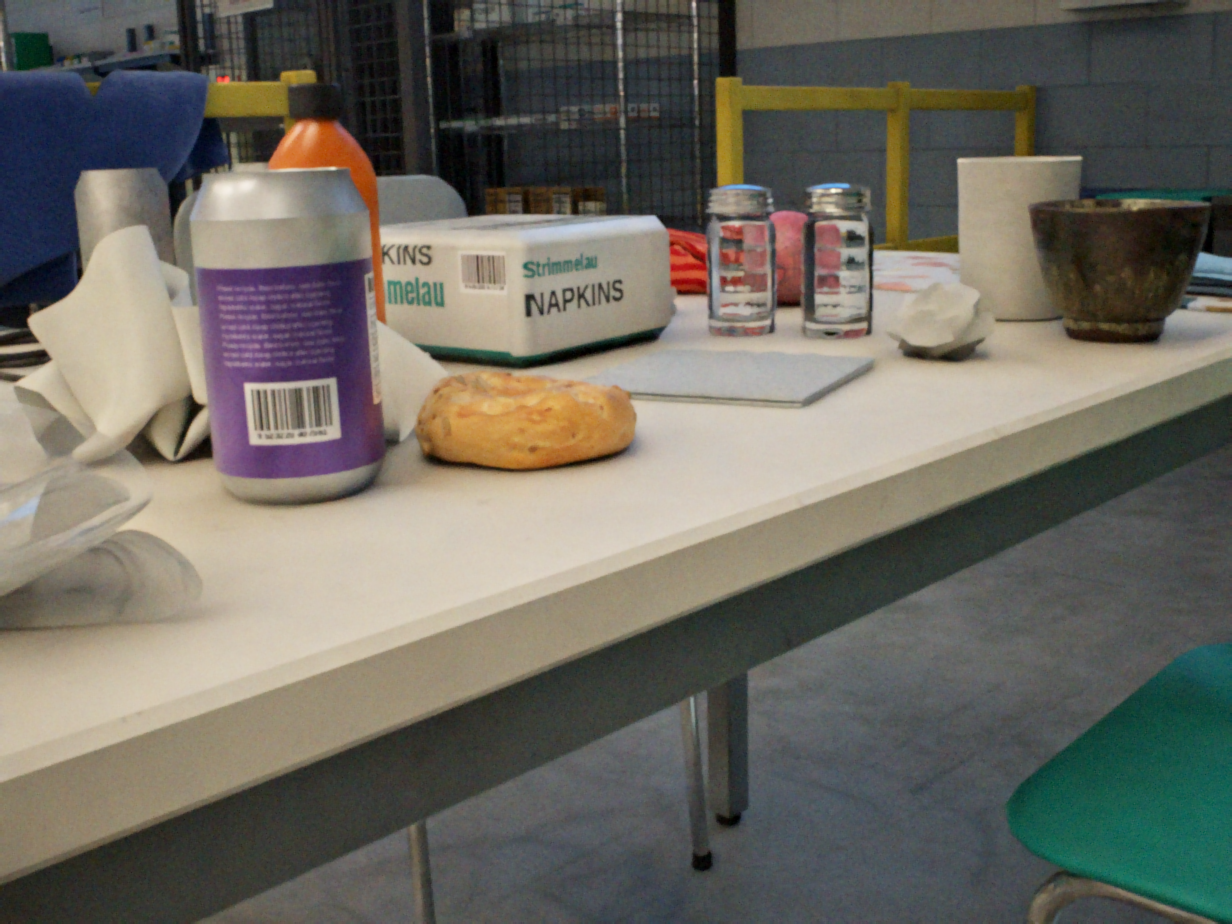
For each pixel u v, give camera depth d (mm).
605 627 424
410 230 819
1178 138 4196
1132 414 690
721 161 3414
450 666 380
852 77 4997
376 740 416
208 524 477
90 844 309
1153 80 4216
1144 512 3090
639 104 5282
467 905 1573
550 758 473
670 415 641
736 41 5341
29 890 340
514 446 532
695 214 5663
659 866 1647
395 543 447
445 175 6447
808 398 653
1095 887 794
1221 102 4081
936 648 2317
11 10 10048
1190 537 2889
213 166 2432
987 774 1853
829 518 505
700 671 526
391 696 366
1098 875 774
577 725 480
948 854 1650
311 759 352
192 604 392
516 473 537
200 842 375
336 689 353
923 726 2013
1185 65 4136
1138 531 2946
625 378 712
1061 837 808
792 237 1007
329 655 353
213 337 486
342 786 409
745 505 480
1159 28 4170
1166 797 851
